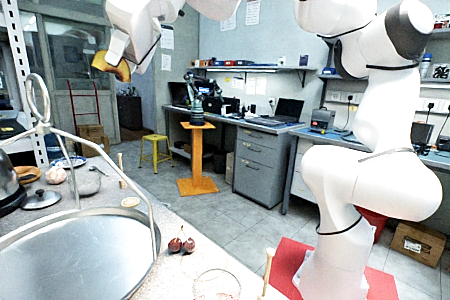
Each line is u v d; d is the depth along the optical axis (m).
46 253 0.387
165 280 0.357
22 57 0.745
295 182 2.026
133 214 0.505
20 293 0.312
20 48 0.736
